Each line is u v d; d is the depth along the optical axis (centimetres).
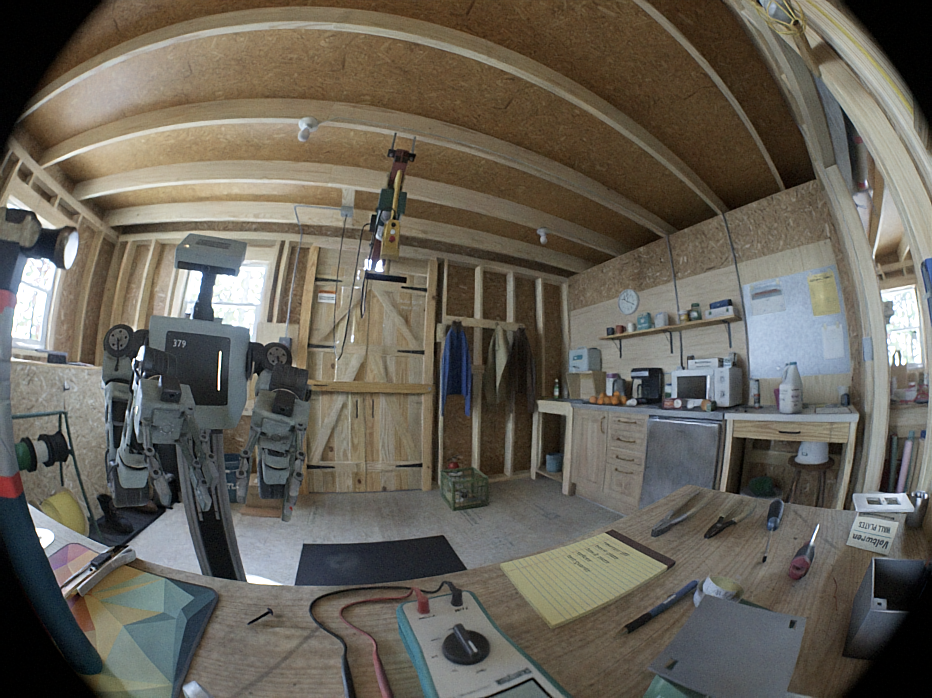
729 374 142.4
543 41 83.4
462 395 304.3
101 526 59.8
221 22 37.5
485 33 81.6
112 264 144.2
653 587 22.9
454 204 207.1
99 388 89.5
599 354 297.0
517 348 309.0
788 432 87.2
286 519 30.6
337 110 116.4
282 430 37.6
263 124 118.4
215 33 39.5
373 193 214.1
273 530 148.0
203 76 65.7
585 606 21.6
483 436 309.5
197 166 127.7
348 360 251.7
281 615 17.4
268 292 223.6
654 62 79.5
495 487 278.1
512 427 308.6
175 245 191.5
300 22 53.2
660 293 231.6
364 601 22.8
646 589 22.9
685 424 149.8
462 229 275.9
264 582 72.8
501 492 264.0
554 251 320.4
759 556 20.5
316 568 119.9
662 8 48.1
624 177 178.5
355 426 248.6
